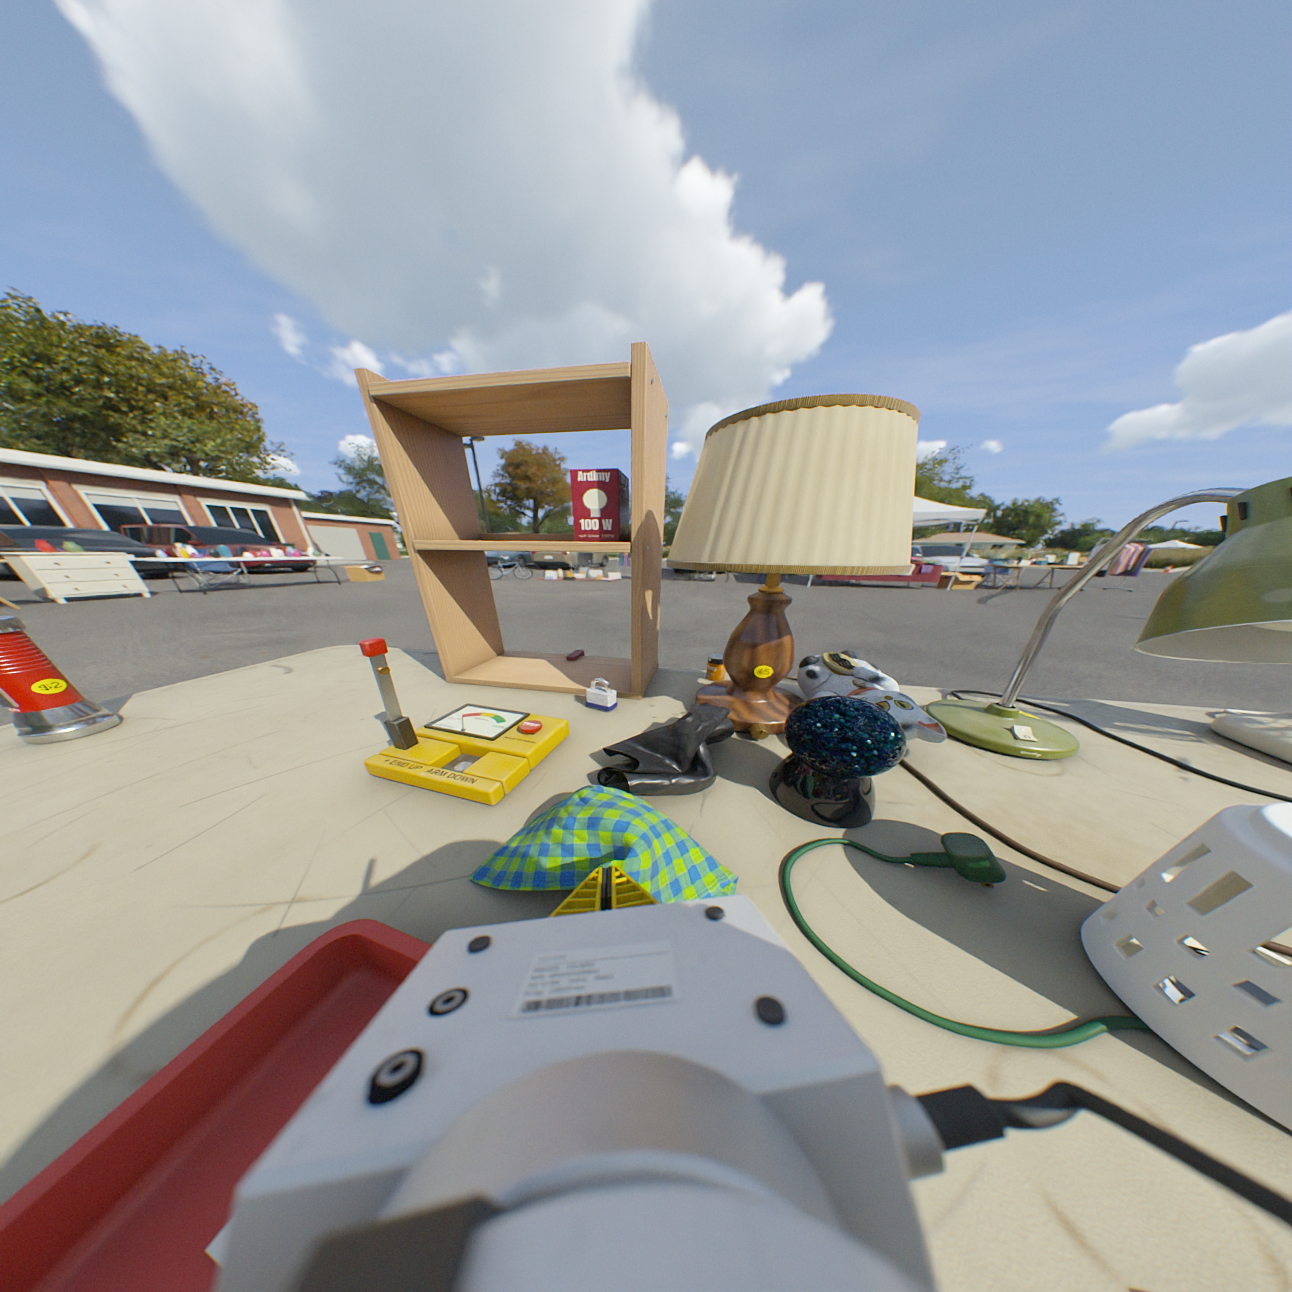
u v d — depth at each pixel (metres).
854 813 0.279
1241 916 0.140
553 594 6.213
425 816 0.290
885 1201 0.052
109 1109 0.138
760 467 0.278
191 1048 0.133
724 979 0.079
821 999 0.072
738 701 0.453
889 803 0.313
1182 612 0.215
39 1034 0.158
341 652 0.736
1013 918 0.215
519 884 0.215
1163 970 0.160
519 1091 0.051
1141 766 0.374
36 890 0.224
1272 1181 0.125
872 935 0.204
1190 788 0.339
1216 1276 0.109
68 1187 0.107
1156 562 18.102
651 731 0.354
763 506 0.281
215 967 0.184
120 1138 0.115
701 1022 0.068
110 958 0.188
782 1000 0.072
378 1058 0.064
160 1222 0.114
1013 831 0.283
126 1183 0.117
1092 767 0.371
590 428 0.483
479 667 0.619
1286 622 0.201
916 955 0.195
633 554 0.421
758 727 0.406
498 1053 0.064
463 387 0.368
